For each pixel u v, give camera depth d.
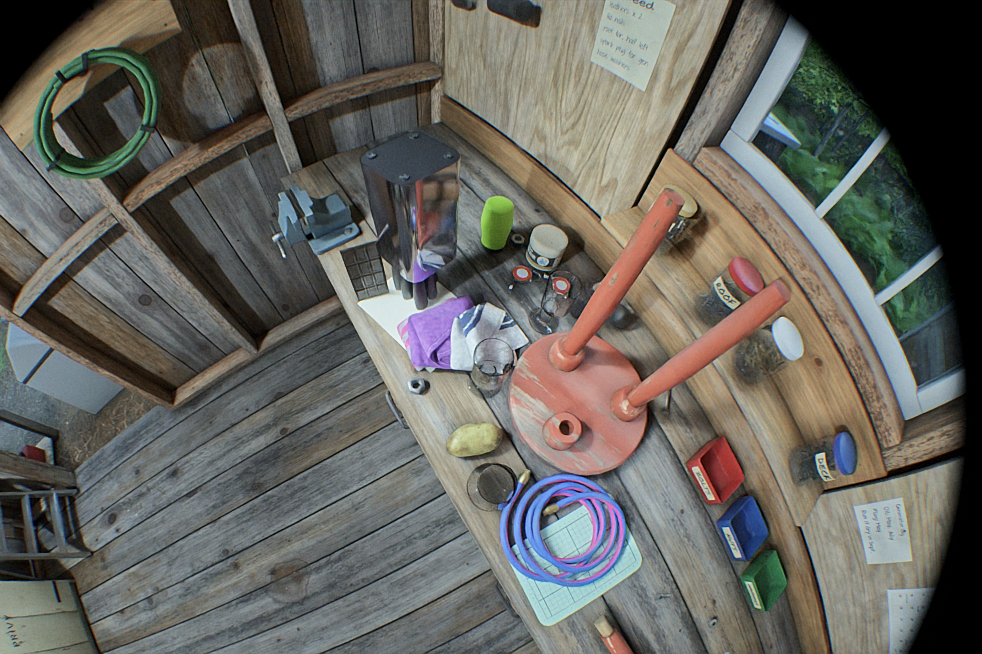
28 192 0.421
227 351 1.637
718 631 0.531
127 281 0.946
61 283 0.734
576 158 0.644
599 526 0.615
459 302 0.709
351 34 0.640
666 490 0.633
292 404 1.624
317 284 1.610
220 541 1.431
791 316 0.381
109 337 1.070
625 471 0.647
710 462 0.645
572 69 0.474
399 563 1.414
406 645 1.306
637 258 0.368
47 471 1.270
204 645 1.270
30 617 0.819
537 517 0.603
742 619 0.532
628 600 0.571
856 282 0.270
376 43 0.700
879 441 0.269
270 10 0.463
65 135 0.366
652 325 0.721
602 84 0.449
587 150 0.601
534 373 0.672
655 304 0.680
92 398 1.512
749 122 0.302
